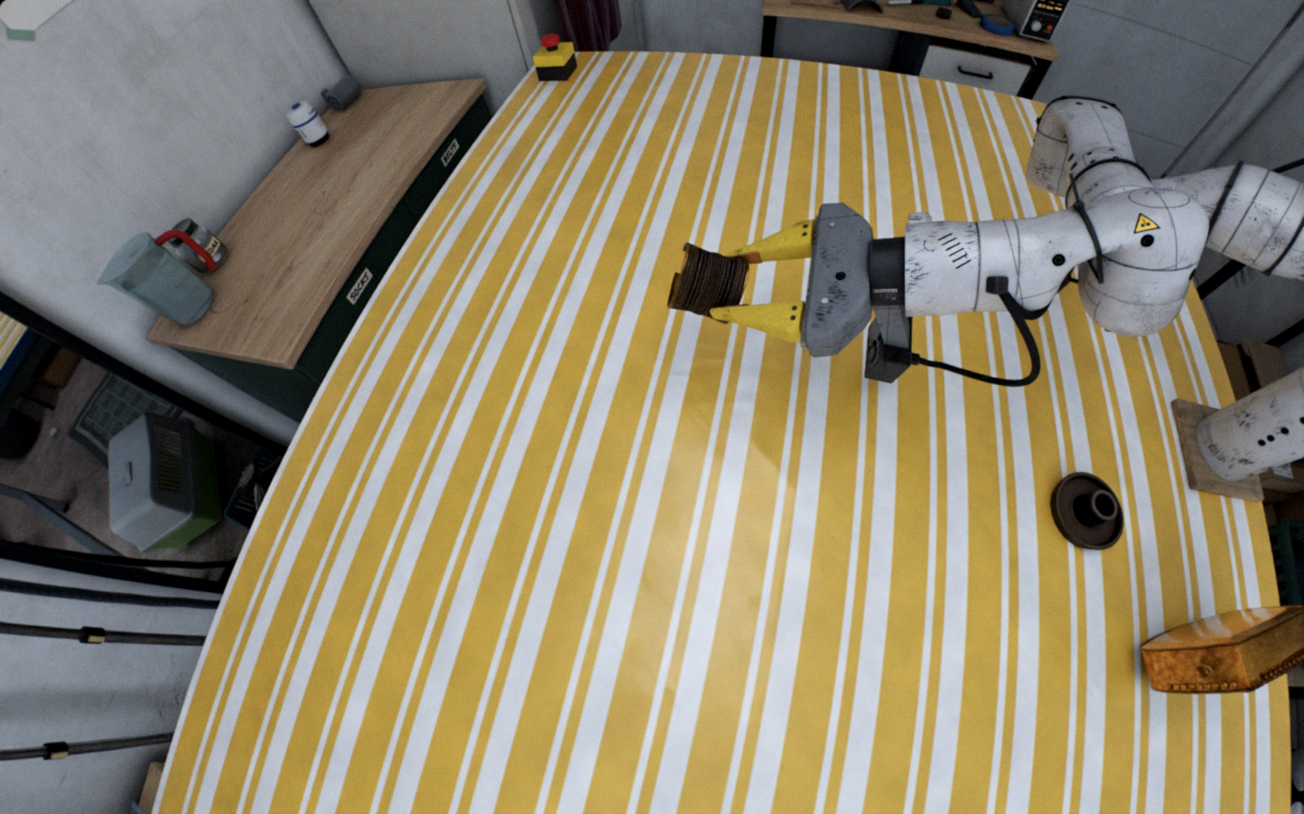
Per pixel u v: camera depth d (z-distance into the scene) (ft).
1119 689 1.146
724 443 1.624
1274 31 2.831
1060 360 1.651
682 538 1.496
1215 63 3.441
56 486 1.896
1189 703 1.083
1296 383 1.013
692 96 2.583
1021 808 1.053
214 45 2.252
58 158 1.627
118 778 2.194
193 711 1.327
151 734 2.291
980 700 1.201
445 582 1.491
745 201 2.136
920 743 1.173
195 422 2.771
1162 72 3.825
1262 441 1.138
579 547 1.510
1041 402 1.584
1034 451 1.508
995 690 1.207
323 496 1.661
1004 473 1.486
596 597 1.438
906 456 1.547
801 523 1.484
